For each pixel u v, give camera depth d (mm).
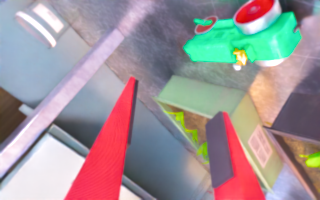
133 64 535
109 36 437
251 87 349
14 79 529
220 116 121
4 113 587
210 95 387
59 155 411
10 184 377
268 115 382
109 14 422
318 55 247
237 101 356
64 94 408
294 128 278
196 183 942
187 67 407
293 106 295
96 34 524
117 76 668
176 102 413
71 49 585
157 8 331
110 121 90
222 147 111
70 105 606
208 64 364
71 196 69
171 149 835
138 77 581
